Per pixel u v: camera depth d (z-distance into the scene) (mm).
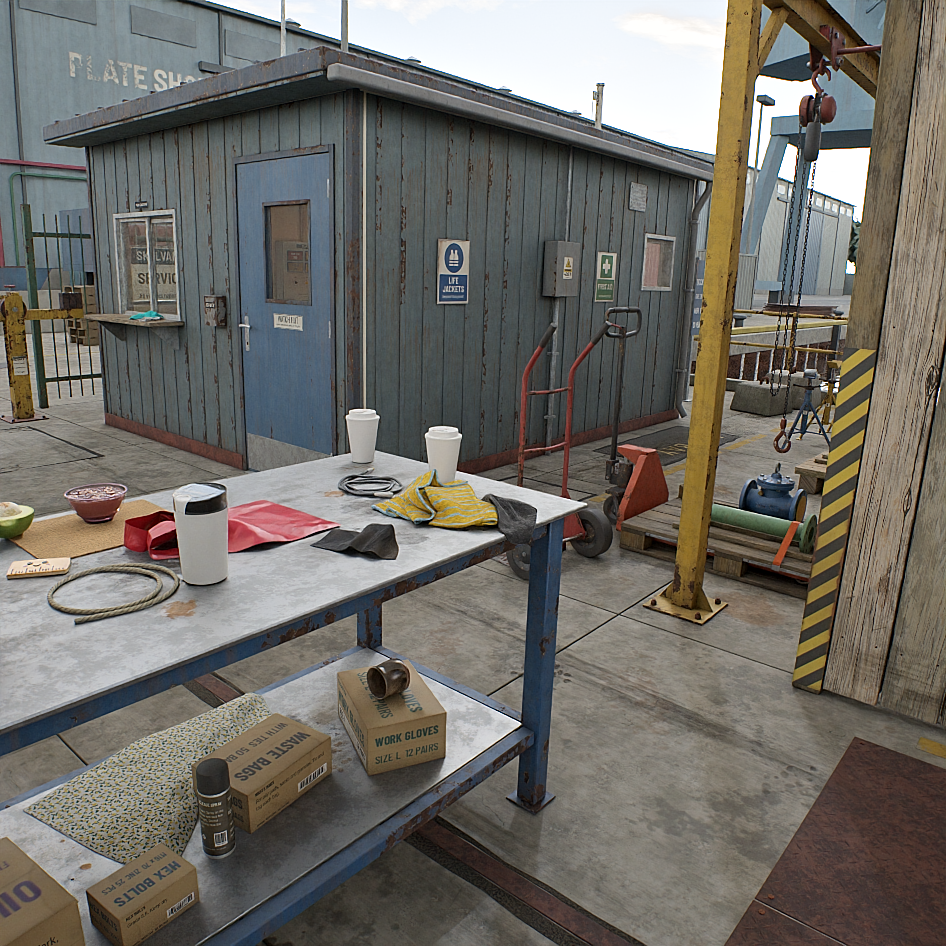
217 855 1496
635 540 3987
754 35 2730
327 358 4539
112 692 1048
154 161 5450
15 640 1097
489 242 5102
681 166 6528
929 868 1830
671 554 3920
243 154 4739
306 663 2764
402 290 4578
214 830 1480
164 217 5566
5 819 1565
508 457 5717
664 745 2340
